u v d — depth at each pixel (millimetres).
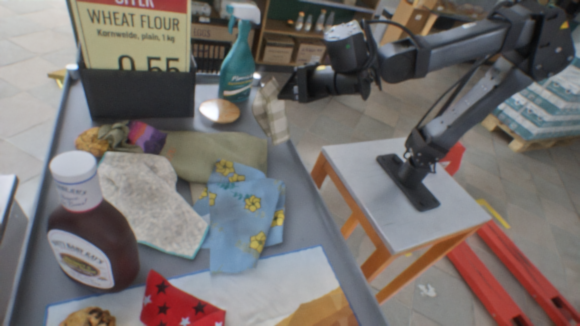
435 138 627
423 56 495
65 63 2197
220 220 569
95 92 646
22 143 1607
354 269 566
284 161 751
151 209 539
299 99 590
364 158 788
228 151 698
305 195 686
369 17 2825
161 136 658
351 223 1209
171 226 528
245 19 727
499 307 1523
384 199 693
